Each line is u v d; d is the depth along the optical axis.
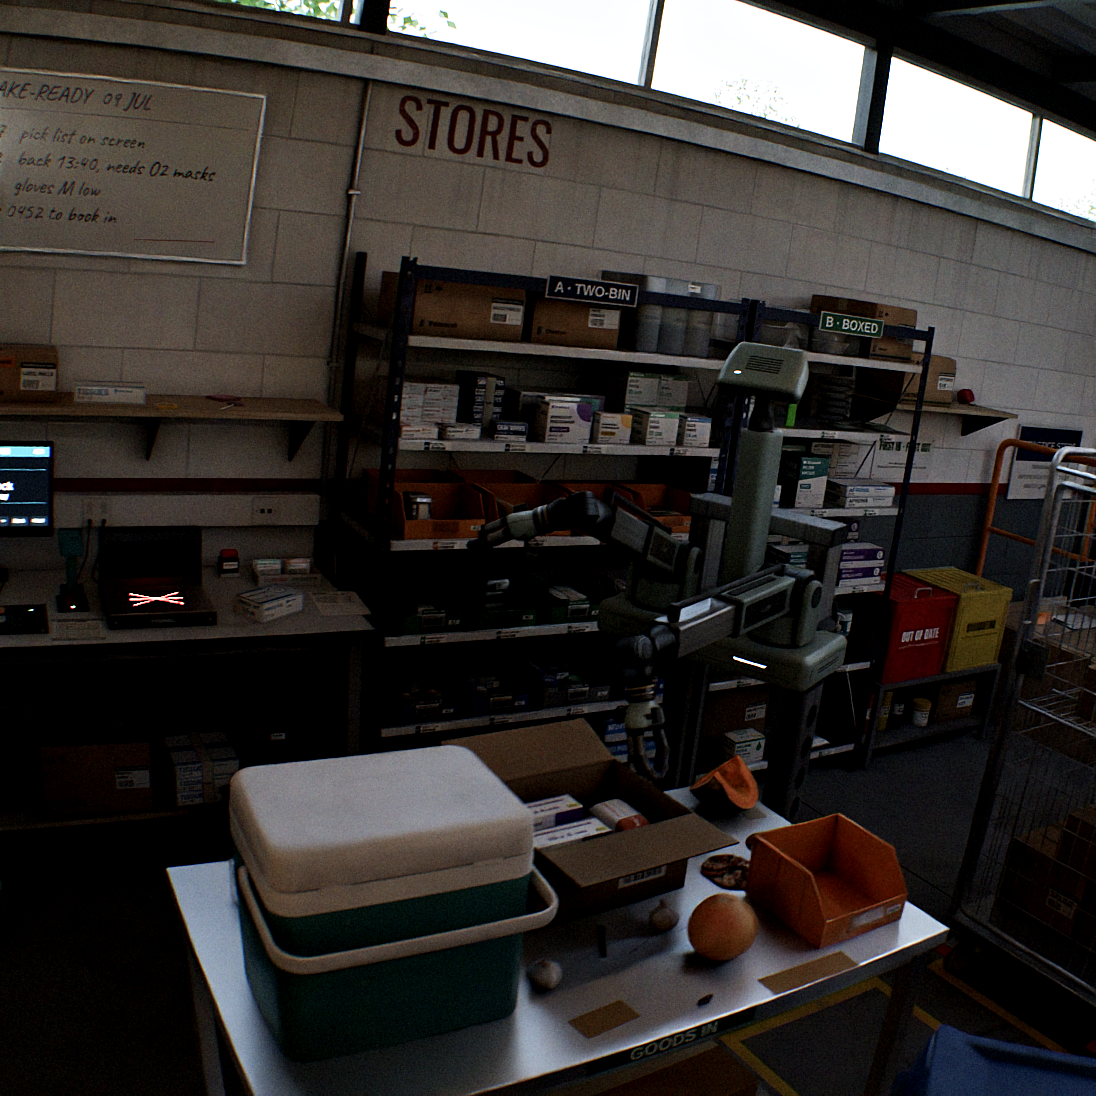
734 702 4.231
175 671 3.114
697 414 3.664
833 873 1.940
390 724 3.142
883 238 4.517
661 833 1.708
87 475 2.818
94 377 2.769
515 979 1.389
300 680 3.313
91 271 2.690
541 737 1.944
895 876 1.818
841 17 4.124
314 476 3.274
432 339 2.921
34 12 2.345
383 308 3.110
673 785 3.026
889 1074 1.852
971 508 5.313
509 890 1.338
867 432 4.060
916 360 4.414
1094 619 5.578
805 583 2.554
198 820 3.208
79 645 2.321
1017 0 3.879
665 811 1.852
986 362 5.123
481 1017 1.364
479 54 3.294
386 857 1.214
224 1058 2.171
